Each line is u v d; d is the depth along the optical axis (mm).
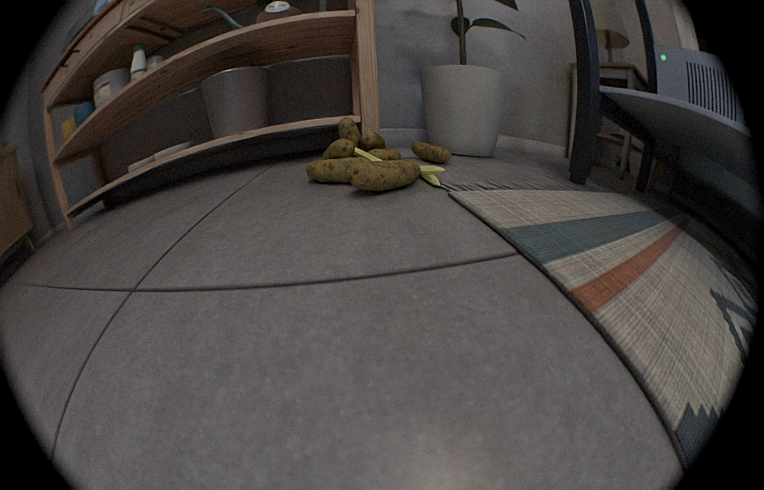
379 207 209
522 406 50
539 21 477
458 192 229
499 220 166
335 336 86
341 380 69
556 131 792
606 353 54
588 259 109
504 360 69
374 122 431
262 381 66
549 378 56
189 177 624
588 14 117
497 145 803
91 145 375
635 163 736
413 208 204
